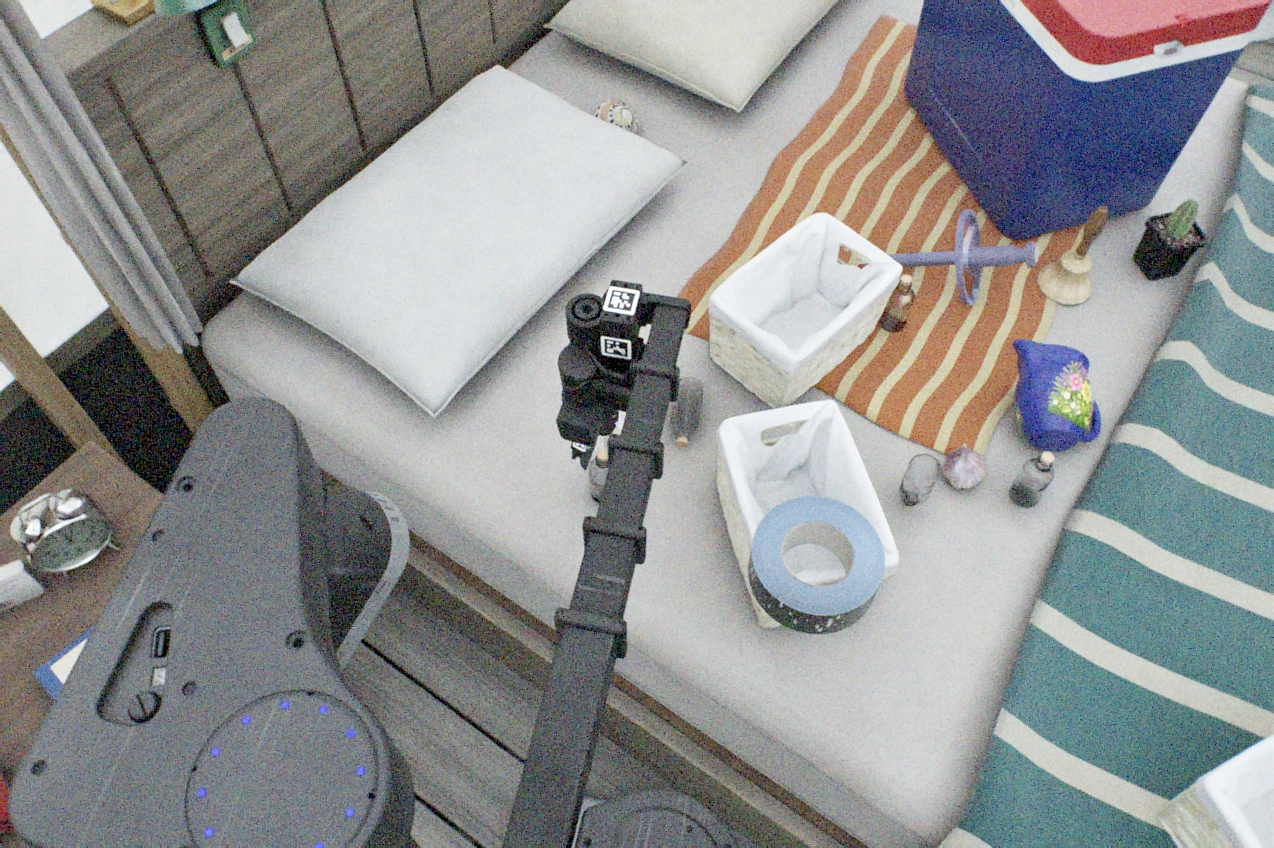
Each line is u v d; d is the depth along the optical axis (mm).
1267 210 1677
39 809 365
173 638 400
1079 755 1205
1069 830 1159
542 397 1491
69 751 376
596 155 1591
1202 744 1216
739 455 1286
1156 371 1472
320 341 1547
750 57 1750
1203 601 1313
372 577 537
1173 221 1541
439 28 1721
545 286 1509
